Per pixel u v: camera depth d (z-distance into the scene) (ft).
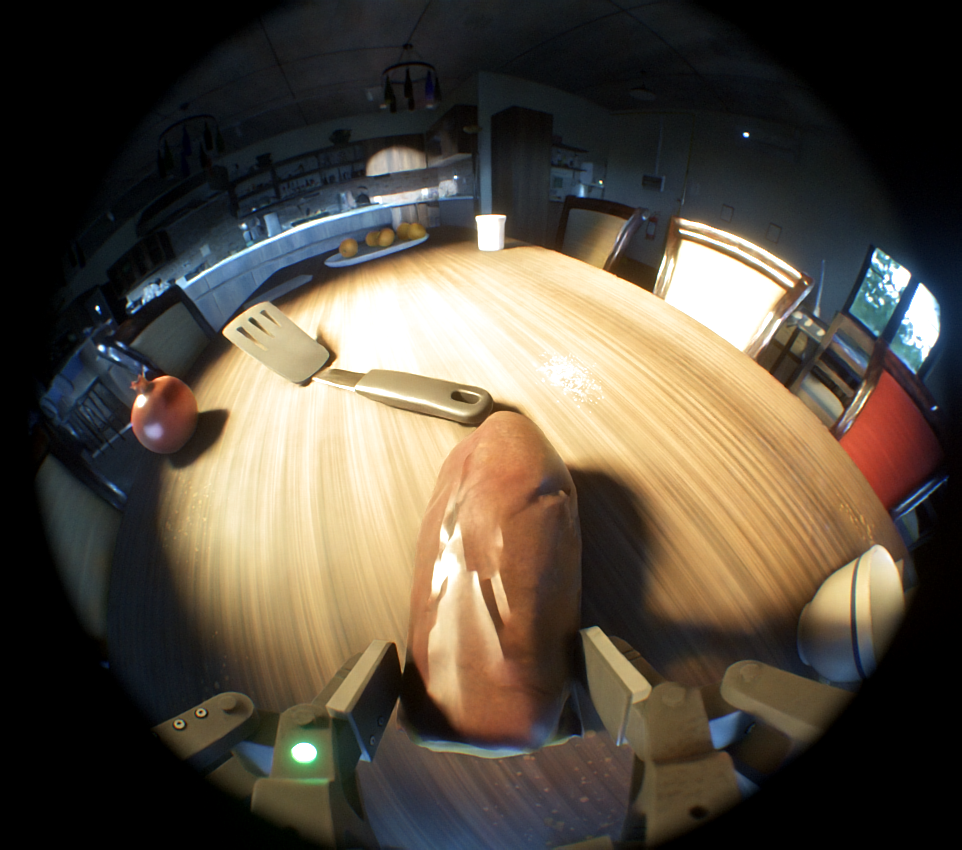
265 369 0.784
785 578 0.256
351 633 0.283
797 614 0.190
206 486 0.429
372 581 0.349
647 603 0.309
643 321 0.977
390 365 0.748
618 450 0.527
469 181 9.361
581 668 0.185
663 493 0.447
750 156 3.570
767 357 5.733
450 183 10.987
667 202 8.268
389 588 0.344
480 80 5.018
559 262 1.586
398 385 0.593
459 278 1.301
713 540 0.361
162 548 0.275
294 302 1.306
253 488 0.446
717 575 0.313
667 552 0.364
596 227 2.778
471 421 0.536
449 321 0.933
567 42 2.440
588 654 0.176
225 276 4.313
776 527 0.341
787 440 0.507
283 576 0.328
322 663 0.238
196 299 4.065
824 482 0.376
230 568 0.310
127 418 3.777
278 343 0.708
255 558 0.339
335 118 6.645
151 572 0.218
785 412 0.595
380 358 0.777
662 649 0.249
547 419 0.592
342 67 2.776
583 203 2.856
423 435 0.564
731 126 3.291
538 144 6.750
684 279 1.824
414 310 1.019
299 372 0.694
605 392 0.656
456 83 5.653
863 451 0.705
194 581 0.260
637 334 0.889
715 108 3.121
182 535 0.321
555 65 3.925
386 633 0.292
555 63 3.788
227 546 0.340
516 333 0.862
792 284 0.989
